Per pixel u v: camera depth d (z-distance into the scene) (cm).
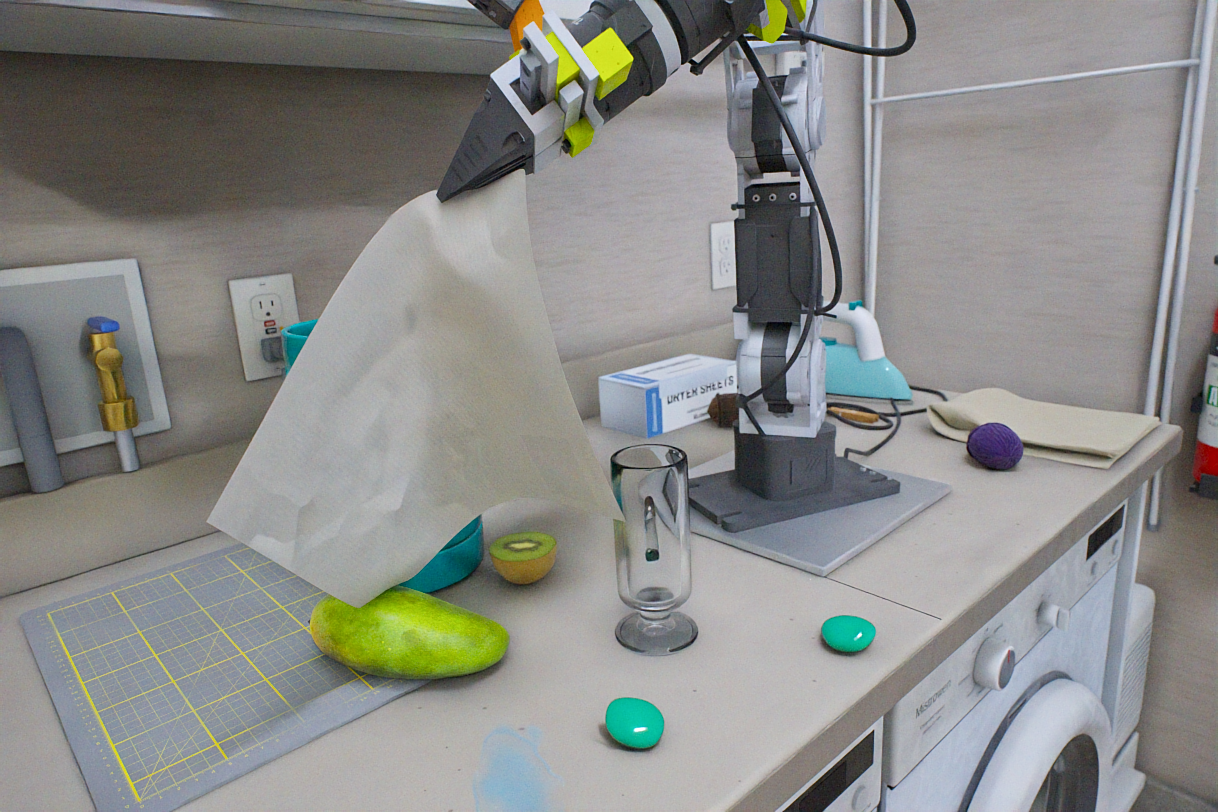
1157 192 131.4
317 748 52.0
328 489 48.6
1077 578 96.7
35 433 74.4
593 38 45.4
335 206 94.6
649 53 45.9
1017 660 86.9
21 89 73.5
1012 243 149.7
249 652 63.0
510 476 58.0
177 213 83.7
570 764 49.2
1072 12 134.8
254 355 90.6
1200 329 131.2
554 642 62.4
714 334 137.5
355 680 58.5
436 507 58.3
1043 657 94.0
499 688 57.1
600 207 121.8
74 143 76.8
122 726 54.9
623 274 127.1
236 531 42.0
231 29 69.0
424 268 49.5
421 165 101.1
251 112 86.9
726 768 48.1
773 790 48.4
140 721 55.3
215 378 88.7
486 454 57.5
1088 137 137.0
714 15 46.8
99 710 56.8
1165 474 139.4
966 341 160.2
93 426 80.5
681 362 121.3
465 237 47.6
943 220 158.3
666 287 134.1
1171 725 147.5
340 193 94.8
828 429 82.4
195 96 83.1
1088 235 140.2
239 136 86.5
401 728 53.4
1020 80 142.8
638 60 46.1
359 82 94.2
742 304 77.7
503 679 58.1
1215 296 128.7
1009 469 91.7
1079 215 140.5
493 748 51.0
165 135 81.8
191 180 84.0
